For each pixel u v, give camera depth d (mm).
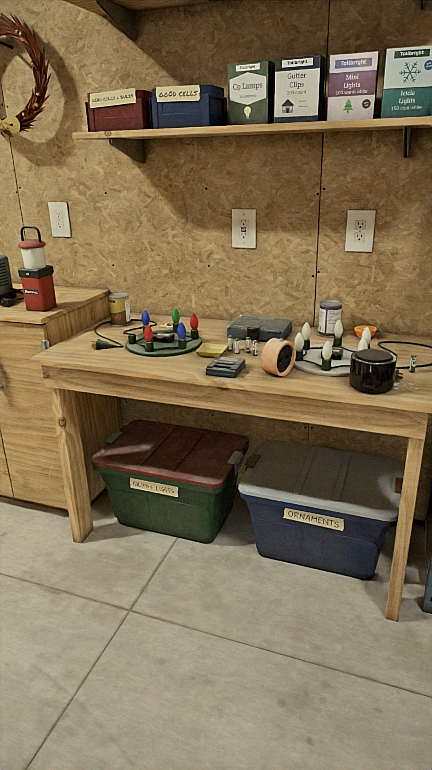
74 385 1734
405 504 1503
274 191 1824
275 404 1506
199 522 1967
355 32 1576
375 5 1535
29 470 2125
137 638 1632
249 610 1722
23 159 2110
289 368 1544
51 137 2034
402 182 1679
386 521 1660
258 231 1894
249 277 1969
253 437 2221
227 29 1690
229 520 2148
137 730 1370
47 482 2115
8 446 2116
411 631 1631
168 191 1954
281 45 1654
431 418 1929
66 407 1847
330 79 1517
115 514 2113
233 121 1655
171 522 2021
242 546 2003
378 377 1374
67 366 1677
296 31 1627
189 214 1959
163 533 2071
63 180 2084
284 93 1556
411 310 1814
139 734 1361
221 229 1938
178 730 1368
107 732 1368
